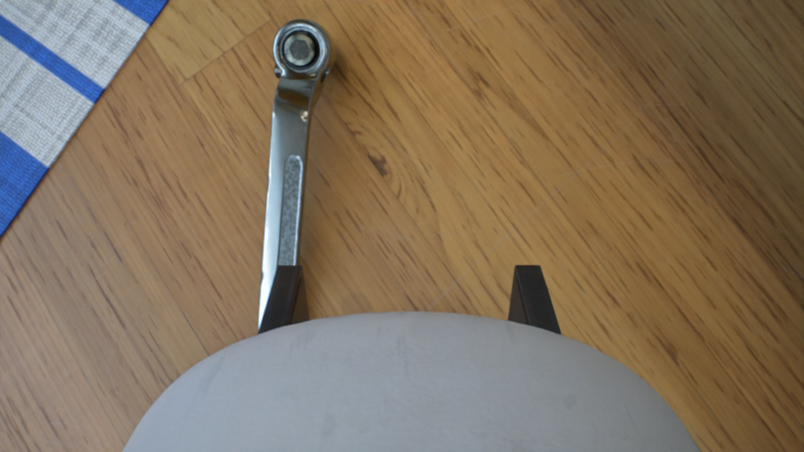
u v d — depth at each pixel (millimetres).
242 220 205
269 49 211
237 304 202
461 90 202
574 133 195
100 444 202
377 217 200
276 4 213
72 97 217
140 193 211
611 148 193
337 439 53
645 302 187
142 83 216
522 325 70
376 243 199
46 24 222
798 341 180
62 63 219
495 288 193
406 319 67
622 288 188
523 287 94
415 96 203
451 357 61
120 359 204
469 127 200
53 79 219
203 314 203
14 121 218
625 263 189
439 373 59
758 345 181
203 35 215
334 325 68
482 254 194
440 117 201
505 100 199
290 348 65
